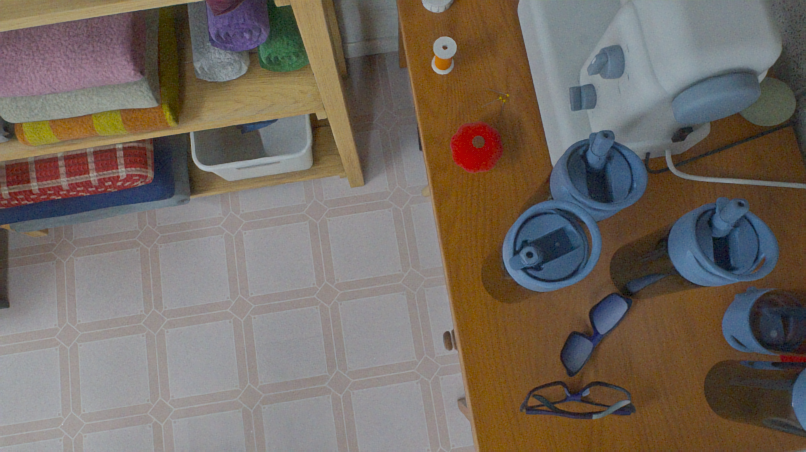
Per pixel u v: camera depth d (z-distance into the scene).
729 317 0.674
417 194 1.513
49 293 1.462
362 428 1.394
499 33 0.784
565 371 0.693
